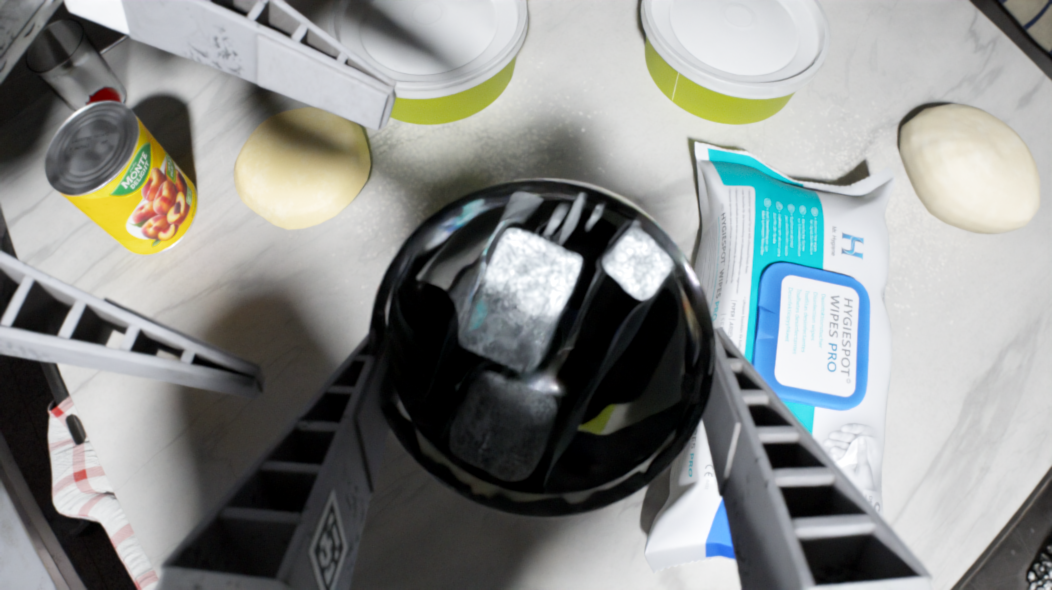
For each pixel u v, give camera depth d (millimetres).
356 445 135
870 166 515
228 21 150
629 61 546
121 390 448
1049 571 384
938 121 481
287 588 95
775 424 135
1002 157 455
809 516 120
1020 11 1338
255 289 475
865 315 385
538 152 514
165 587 92
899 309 473
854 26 568
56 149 401
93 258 483
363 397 140
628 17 563
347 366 148
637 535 420
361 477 138
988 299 477
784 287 390
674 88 513
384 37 488
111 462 430
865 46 560
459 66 485
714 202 442
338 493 122
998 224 470
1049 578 379
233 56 164
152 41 166
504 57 474
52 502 1073
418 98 472
